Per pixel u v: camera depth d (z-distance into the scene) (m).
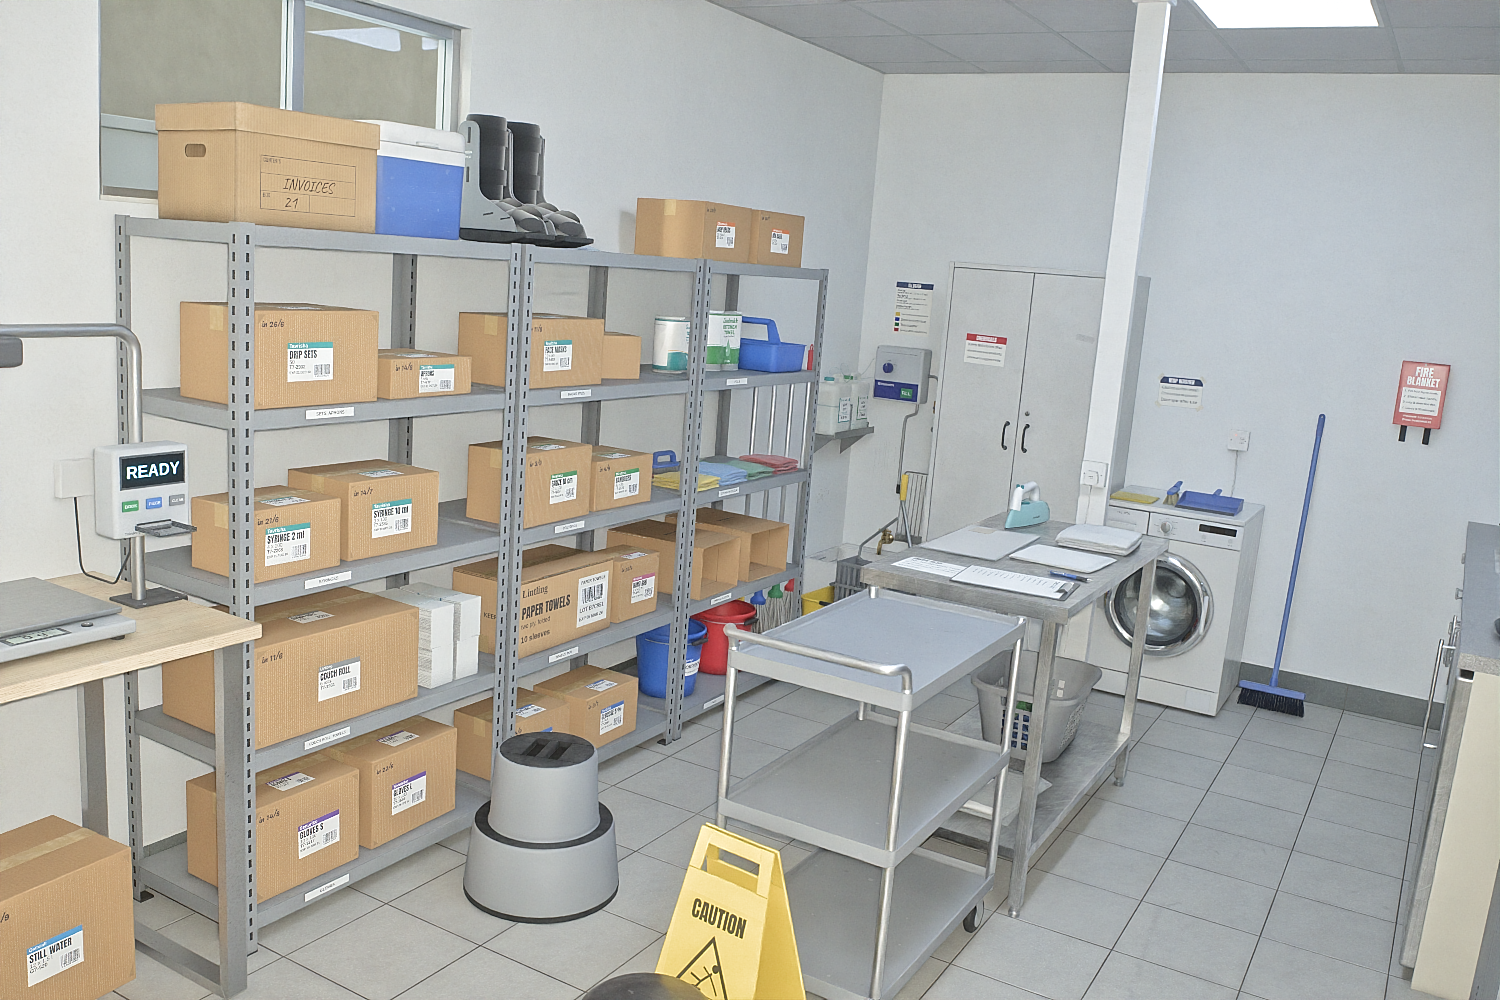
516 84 3.924
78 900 2.645
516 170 3.687
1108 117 5.616
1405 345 5.121
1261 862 3.864
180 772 3.247
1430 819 3.131
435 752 3.482
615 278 4.530
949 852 3.785
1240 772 4.605
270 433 3.329
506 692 3.641
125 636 2.489
